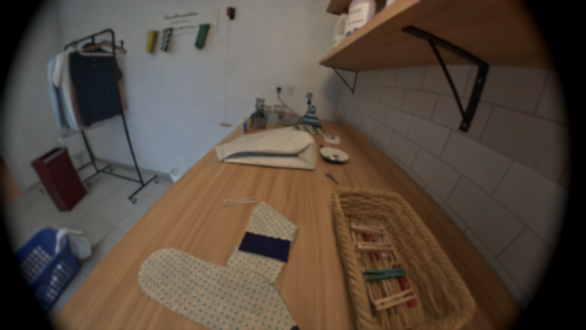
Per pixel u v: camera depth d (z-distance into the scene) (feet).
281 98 4.182
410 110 1.388
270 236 0.868
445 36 0.532
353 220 1.041
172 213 0.918
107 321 0.317
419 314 0.467
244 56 3.746
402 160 1.471
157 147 5.094
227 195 1.165
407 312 0.488
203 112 4.459
